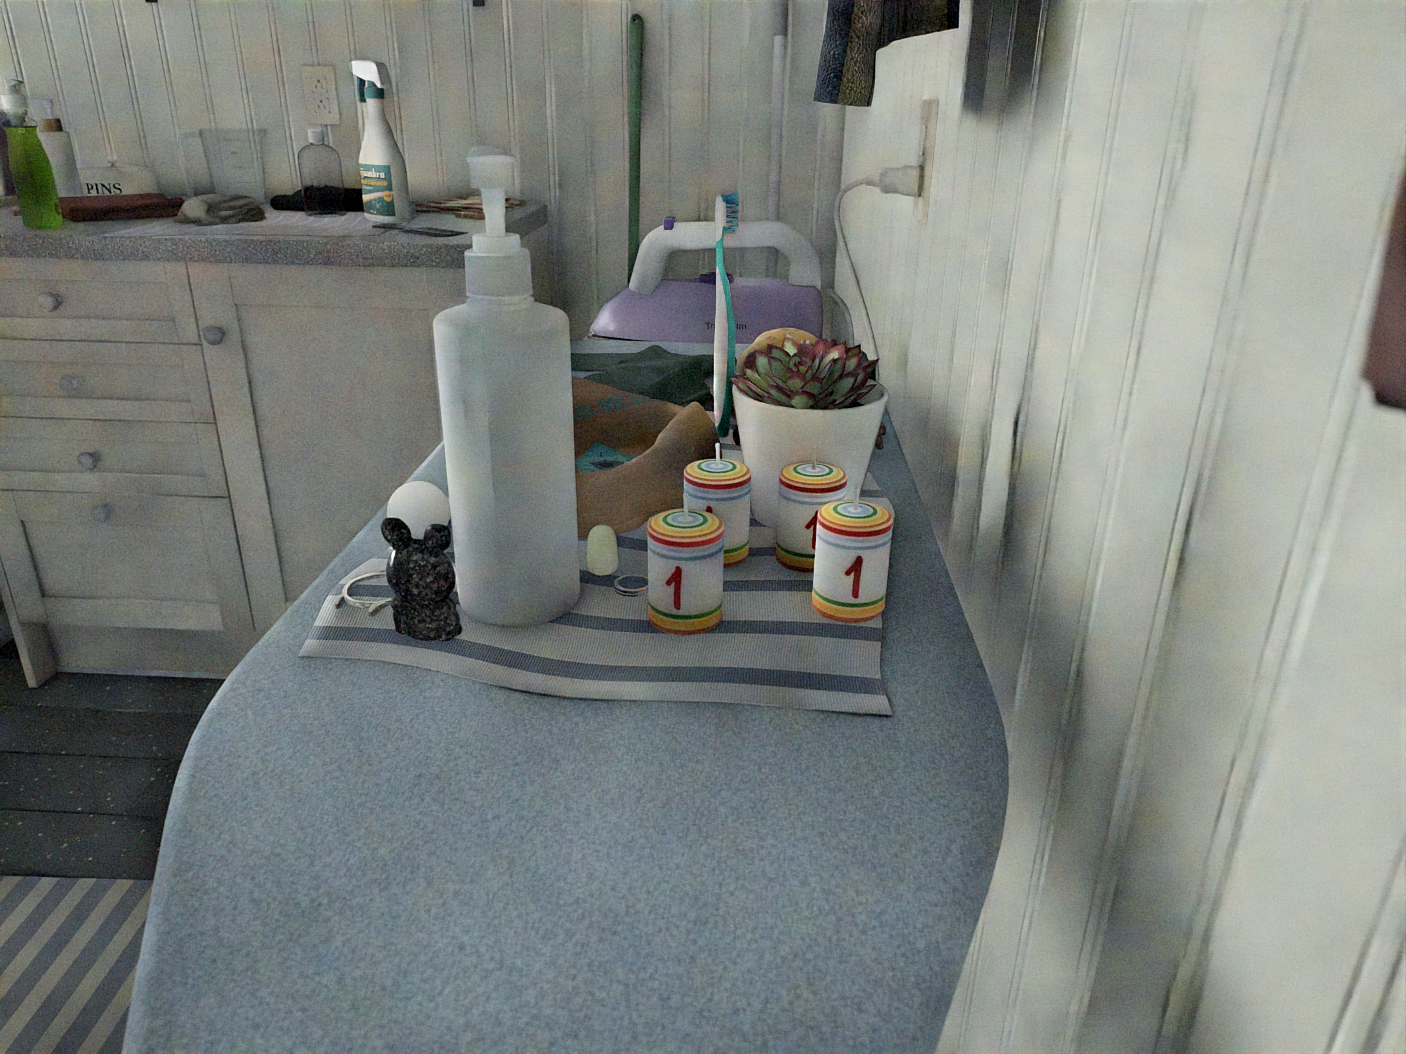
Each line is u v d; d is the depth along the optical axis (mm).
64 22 2098
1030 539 590
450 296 1695
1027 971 565
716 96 2083
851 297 1789
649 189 2164
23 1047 1290
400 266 1640
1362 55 278
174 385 1795
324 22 2070
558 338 487
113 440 1844
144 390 1802
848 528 519
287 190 2208
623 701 473
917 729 455
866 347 1514
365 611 547
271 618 1968
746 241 1155
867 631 534
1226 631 345
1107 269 476
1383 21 269
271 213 1958
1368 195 273
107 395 1810
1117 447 454
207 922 345
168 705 2016
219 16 2077
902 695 481
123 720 1967
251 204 1827
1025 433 609
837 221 1035
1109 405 467
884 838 388
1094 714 472
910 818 399
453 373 481
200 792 408
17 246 1663
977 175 772
